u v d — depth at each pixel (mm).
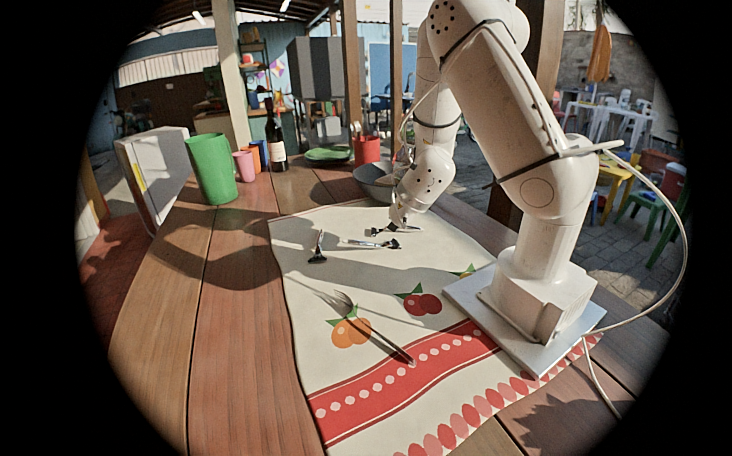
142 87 5815
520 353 365
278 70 7134
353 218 757
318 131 4338
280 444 280
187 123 6663
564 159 234
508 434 287
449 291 481
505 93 239
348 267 566
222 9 2198
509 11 275
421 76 401
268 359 380
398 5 2832
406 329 425
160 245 651
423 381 349
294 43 3329
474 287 488
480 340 402
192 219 776
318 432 294
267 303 480
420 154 489
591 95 6887
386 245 618
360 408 319
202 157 776
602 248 1869
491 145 268
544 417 295
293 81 4039
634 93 6201
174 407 303
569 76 7823
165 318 440
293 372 363
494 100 247
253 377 354
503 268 417
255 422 300
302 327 431
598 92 7128
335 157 1230
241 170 1011
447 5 247
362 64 3670
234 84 2538
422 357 381
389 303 475
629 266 1668
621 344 370
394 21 2896
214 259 599
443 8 250
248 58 2789
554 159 229
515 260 410
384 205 828
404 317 447
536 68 912
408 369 365
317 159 1168
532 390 326
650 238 1953
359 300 483
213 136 863
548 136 227
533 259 375
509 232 675
